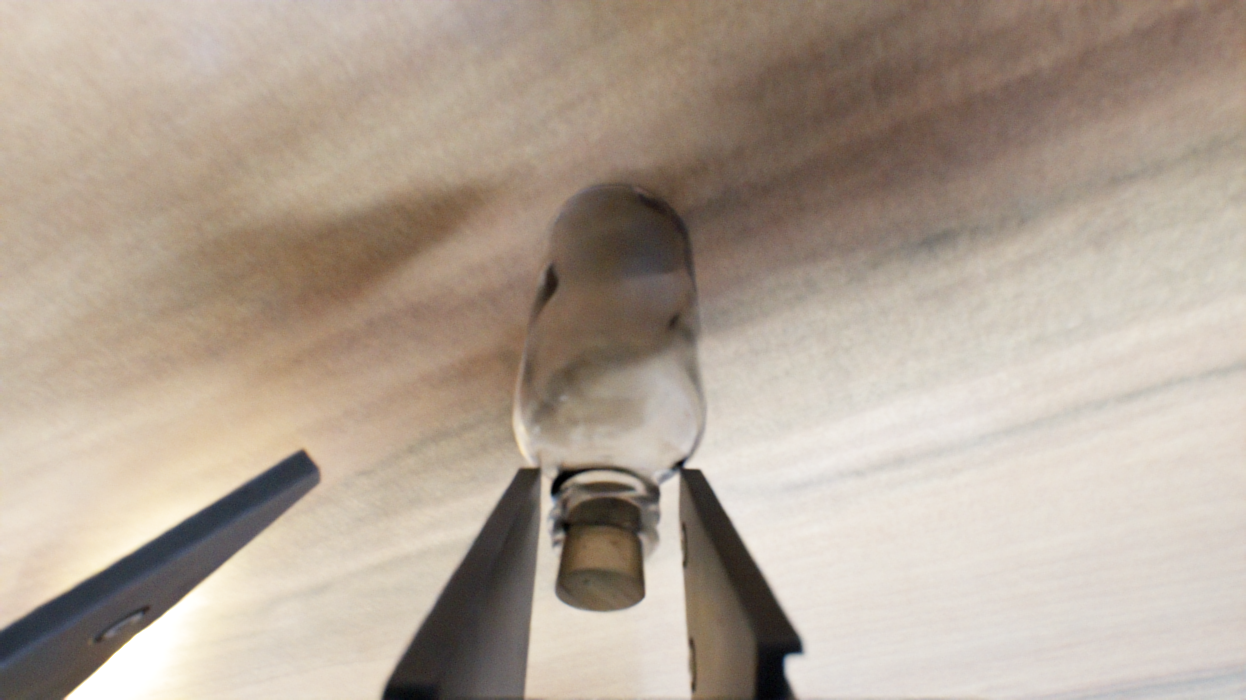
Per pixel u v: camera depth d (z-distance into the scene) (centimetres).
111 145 16.5
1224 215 17.4
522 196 17.3
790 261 18.6
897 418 23.1
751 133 16.0
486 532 9.3
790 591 31.7
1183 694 39.6
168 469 25.8
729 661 7.6
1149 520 27.1
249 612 34.2
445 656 5.9
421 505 27.2
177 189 17.4
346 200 17.5
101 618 9.6
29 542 29.8
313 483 11.3
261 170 16.9
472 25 14.5
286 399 22.9
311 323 20.5
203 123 16.1
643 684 40.0
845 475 25.4
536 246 18.4
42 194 17.5
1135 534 27.8
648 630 34.9
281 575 31.5
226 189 17.3
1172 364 21.1
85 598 9.1
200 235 18.3
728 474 25.4
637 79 15.2
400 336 20.8
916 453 24.4
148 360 21.7
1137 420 22.9
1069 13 14.1
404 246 18.5
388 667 38.8
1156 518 27.0
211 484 26.5
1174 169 16.5
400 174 17.0
